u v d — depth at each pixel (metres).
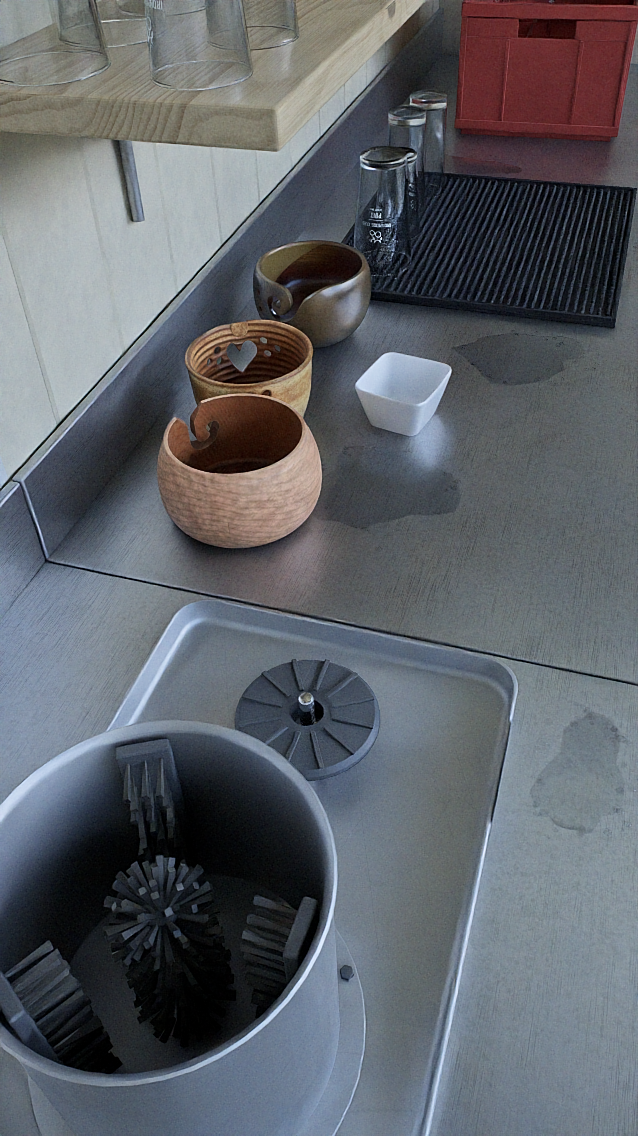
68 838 0.513
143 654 0.791
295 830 0.500
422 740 0.706
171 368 1.070
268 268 1.169
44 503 0.861
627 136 1.705
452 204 1.470
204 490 0.830
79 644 0.803
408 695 0.739
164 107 0.587
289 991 0.386
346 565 0.866
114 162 0.899
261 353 1.049
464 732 0.711
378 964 0.580
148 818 0.487
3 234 0.760
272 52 0.661
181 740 0.498
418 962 0.581
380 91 1.711
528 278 1.279
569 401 1.058
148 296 1.017
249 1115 0.438
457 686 0.745
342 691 0.697
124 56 0.668
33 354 0.827
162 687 0.755
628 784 0.679
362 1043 0.543
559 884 0.623
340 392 1.089
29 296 0.806
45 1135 0.513
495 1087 0.532
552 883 0.623
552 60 1.614
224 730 0.488
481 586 0.838
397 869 0.628
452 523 0.905
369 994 0.567
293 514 0.862
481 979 0.578
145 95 0.594
